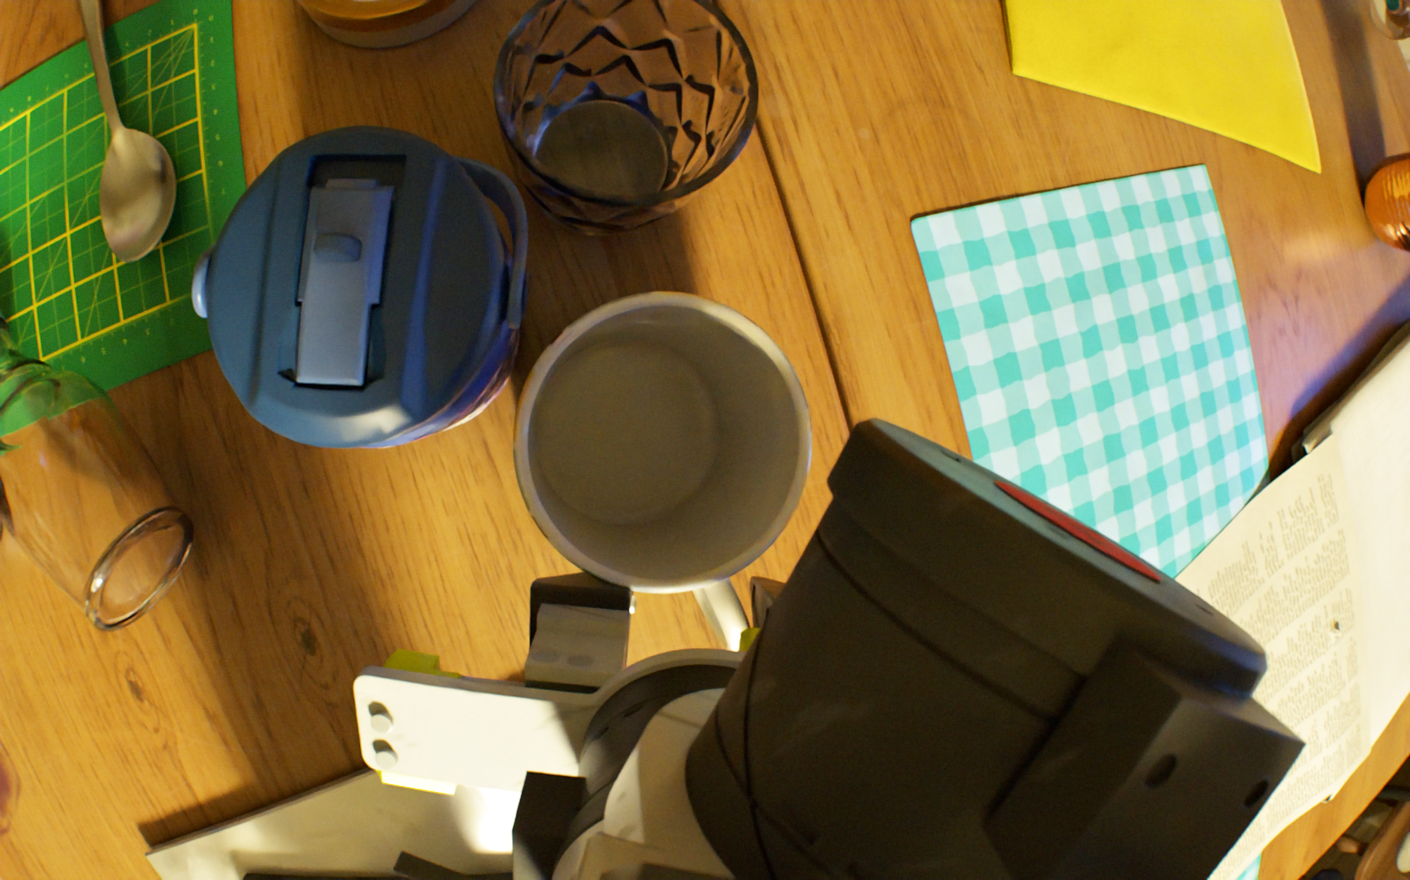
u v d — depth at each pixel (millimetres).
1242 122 377
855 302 329
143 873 272
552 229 302
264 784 287
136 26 251
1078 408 355
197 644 279
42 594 259
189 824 278
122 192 256
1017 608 60
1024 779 58
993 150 340
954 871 62
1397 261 432
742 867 73
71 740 263
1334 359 408
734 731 81
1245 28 378
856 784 67
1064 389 353
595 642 195
